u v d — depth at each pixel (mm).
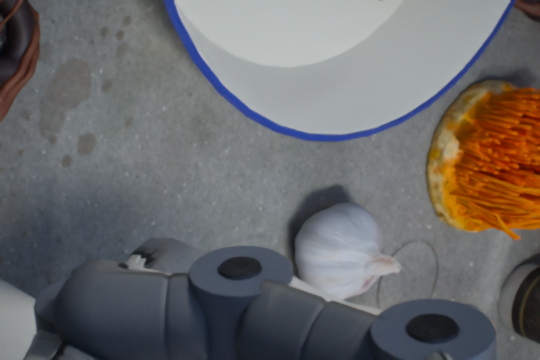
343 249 655
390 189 726
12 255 565
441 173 734
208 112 619
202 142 622
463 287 798
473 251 795
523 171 724
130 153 594
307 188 680
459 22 677
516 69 775
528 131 740
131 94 585
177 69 599
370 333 186
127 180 597
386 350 181
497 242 810
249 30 616
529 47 778
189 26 568
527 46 777
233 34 610
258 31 620
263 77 617
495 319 831
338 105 633
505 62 766
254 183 653
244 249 210
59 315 205
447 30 675
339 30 657
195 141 619
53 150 565
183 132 612
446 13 679
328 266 657
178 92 603
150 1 579
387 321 188
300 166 672
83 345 204
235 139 636
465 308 190
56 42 551
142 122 594
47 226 573
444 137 732
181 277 204
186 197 624
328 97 634
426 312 190
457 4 680
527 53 778
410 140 727
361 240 657
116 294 203
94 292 203
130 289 203
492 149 730
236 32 611
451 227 774
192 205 628
